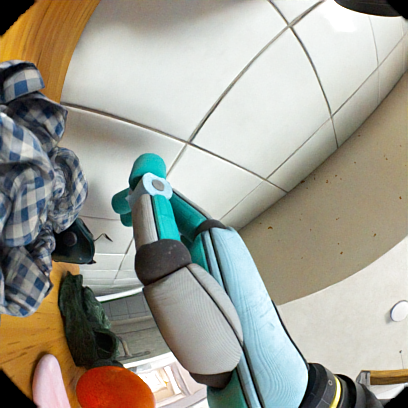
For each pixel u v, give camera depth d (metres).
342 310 1.148
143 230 0.052
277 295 0.283
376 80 0.096
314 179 0.265
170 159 0.150
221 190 0.225
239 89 0.108
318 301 1.435
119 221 0.204
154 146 0.130
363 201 0.185
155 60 0.071
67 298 0.102
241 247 0.063
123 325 0.829
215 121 0.130
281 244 0.302
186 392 1.485
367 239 0.170
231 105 0.120
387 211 0.146
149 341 0.512
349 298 1.136
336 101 0.134
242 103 0.120
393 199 0.138
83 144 0.097
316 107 0.139
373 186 0.171
